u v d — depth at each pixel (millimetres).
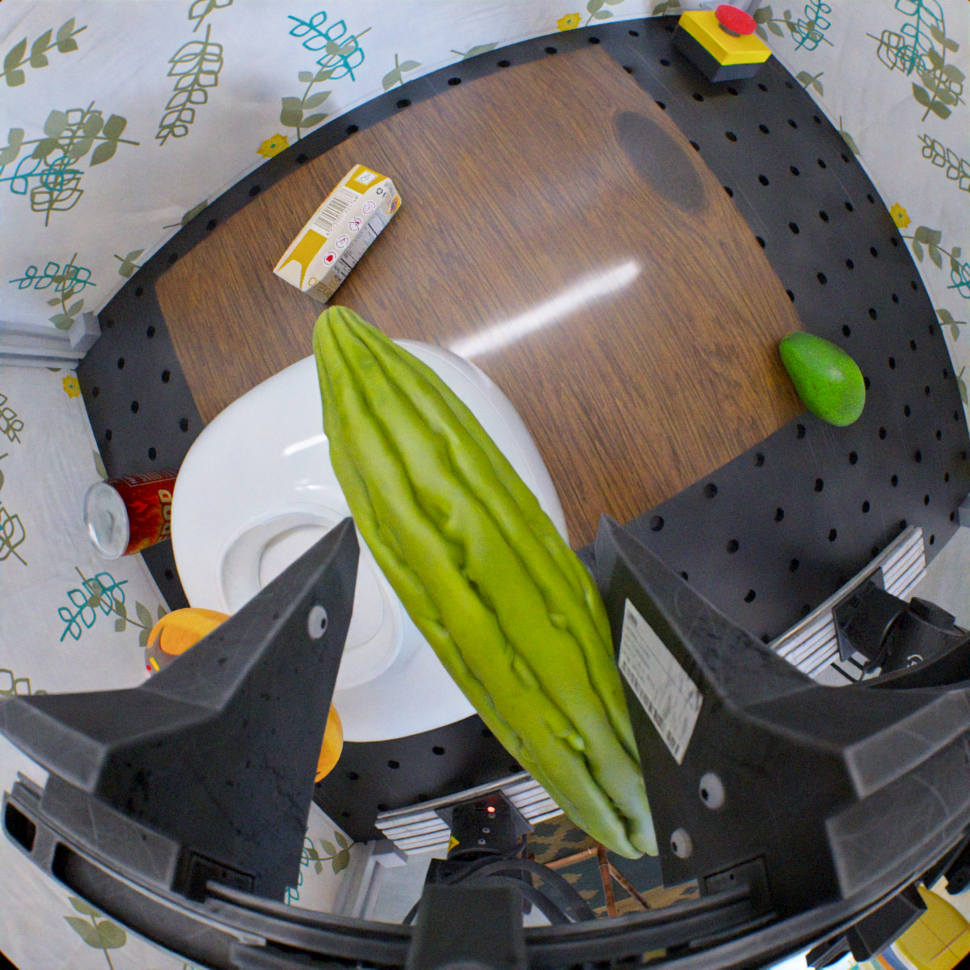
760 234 302
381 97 301
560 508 234
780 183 293
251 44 172
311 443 170
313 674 76
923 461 314
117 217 245
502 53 290
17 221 153
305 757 71
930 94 120
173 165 241
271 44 182
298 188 313
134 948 89
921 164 196
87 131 143
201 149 246
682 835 54
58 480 281
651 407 323
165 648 128
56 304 267
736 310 311
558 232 311
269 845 53
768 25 231
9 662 161
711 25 224
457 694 181
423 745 365
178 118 198
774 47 254
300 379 176
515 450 193
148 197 253
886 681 77
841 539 327
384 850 363
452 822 335
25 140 102
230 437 174
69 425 315
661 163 299
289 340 329
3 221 139
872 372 308
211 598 180
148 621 327
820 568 331
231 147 266
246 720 54
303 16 170
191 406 339
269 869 50
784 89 274
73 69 86
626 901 1298
